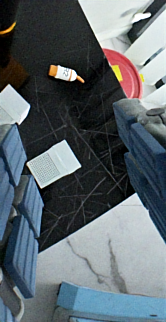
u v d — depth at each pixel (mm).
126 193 274
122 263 938
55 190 237
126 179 281
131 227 1040
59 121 273
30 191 110
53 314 668
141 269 960
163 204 92
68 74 290
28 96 266
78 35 333
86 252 895
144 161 89
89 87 310
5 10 244
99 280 857
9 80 262
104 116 304
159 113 106
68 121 278
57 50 308
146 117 105
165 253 1048
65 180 247
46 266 791
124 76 1079
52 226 218
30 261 78
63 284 706
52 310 709
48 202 228
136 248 1001
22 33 293
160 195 80
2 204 74
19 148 112
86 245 910
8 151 96
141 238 1035
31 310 673
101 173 271
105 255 924
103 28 1291
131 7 1242
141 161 94
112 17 1229
